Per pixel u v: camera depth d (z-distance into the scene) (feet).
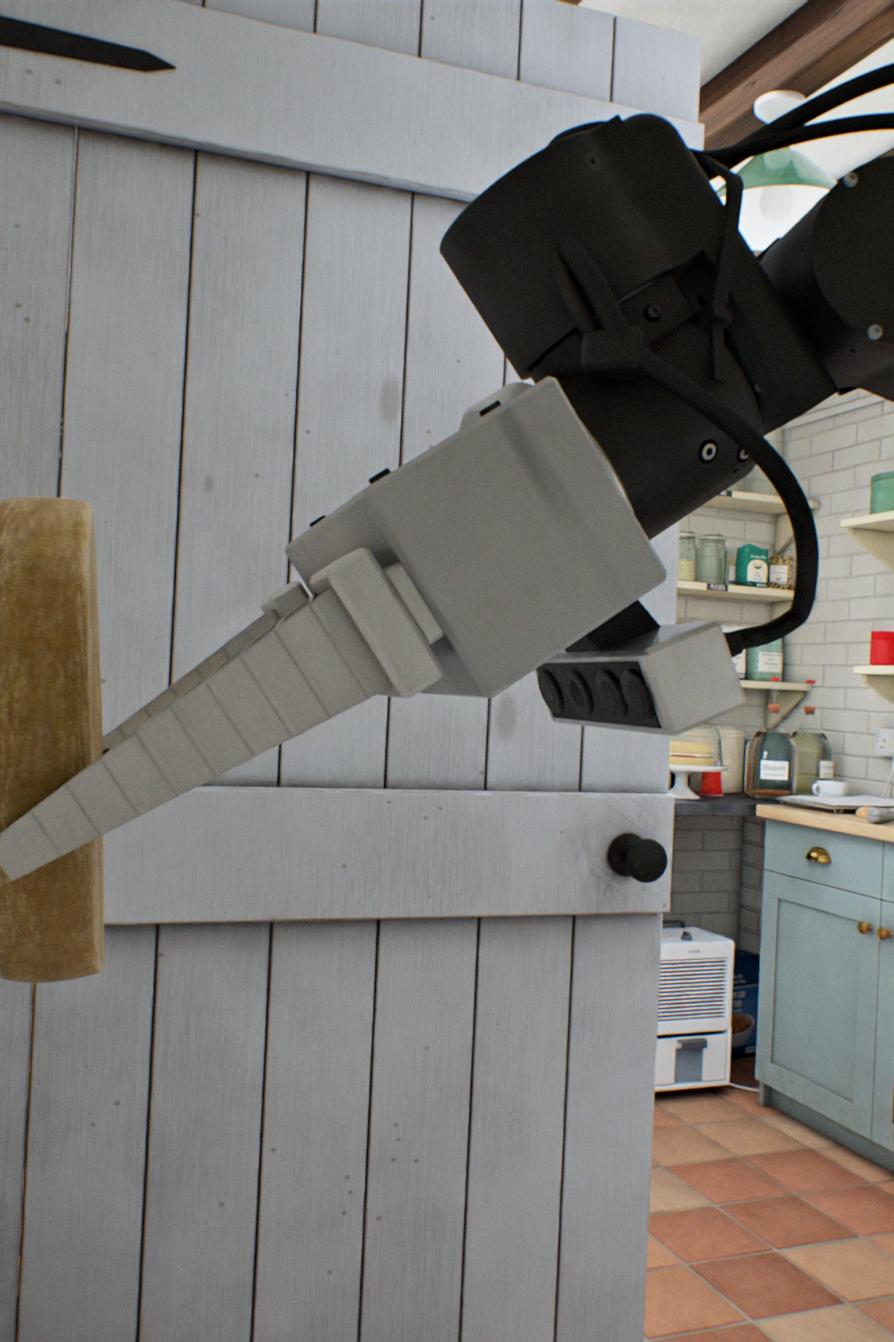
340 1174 4.217
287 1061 4.152
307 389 4.164
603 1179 4.564
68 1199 3.910
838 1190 9.669
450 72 4.258
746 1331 7.429
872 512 11.607
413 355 4.293
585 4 6.437
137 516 3.973
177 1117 4.027
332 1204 4.208
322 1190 4.196
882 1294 7.981
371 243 4.239
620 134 1.128
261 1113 4.148
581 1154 4.533
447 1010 4.349
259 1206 4.123
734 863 14.022
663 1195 9.408
